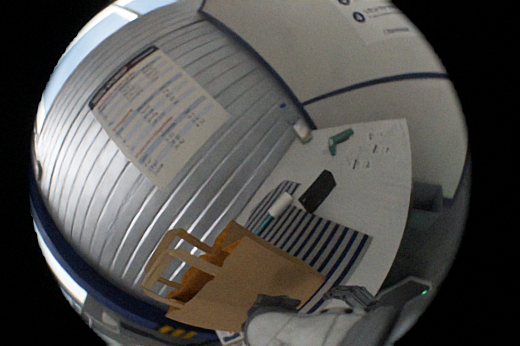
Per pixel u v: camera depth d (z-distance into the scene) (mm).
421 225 366
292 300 123
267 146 793
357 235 261
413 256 335
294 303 117
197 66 564
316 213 412
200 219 645
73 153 273
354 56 345
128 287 415
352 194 352
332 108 697
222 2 352
